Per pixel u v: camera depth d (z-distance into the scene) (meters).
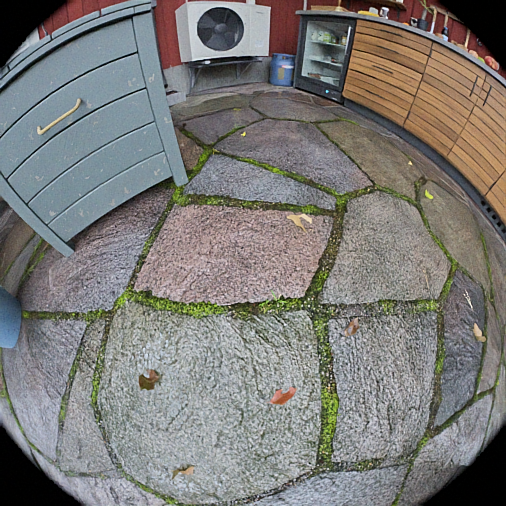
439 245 0.495
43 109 0.160
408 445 0.178
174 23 0.754
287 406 0.288
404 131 0.972
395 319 0.374
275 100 1.203
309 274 0.445
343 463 0.194
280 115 0.996
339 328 0.372
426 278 0.428
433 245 0.495
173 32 0.829
